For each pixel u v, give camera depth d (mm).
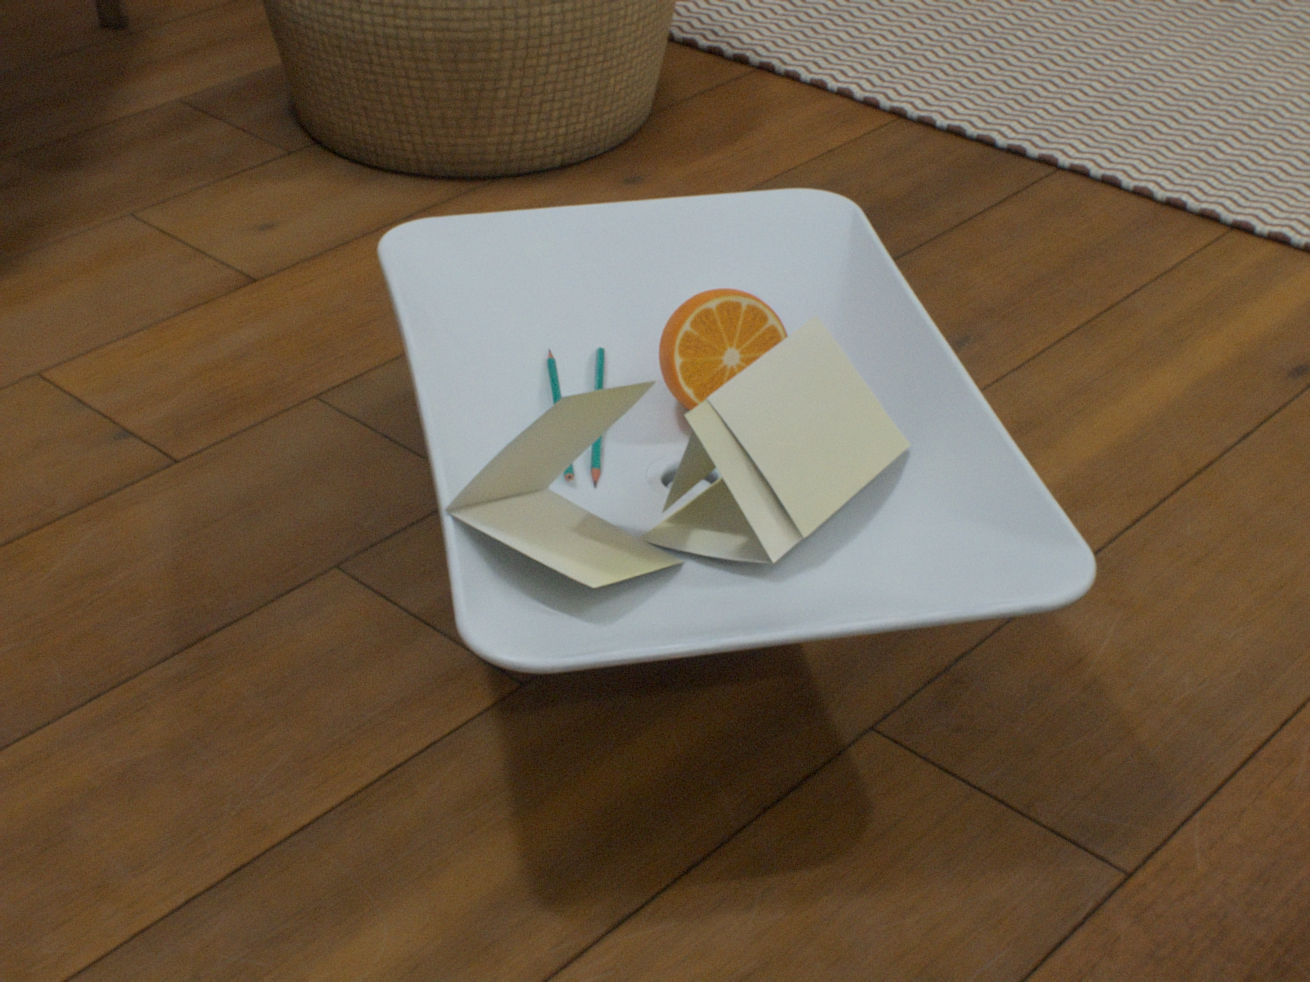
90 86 2284
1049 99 2276
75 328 1818
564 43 1999
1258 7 2526
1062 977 1185
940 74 2333
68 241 1961
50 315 1837
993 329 1839
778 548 1333
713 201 1684
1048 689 1408
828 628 1193
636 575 1297
